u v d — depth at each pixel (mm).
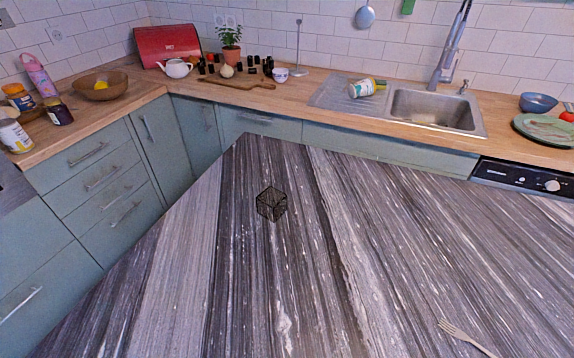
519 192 1035
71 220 1219
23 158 968
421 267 790
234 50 1622
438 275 772
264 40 1740
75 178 1187
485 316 687
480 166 1127
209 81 1500
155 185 1655
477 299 720
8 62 1307
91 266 1378
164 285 743
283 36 1679
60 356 614
